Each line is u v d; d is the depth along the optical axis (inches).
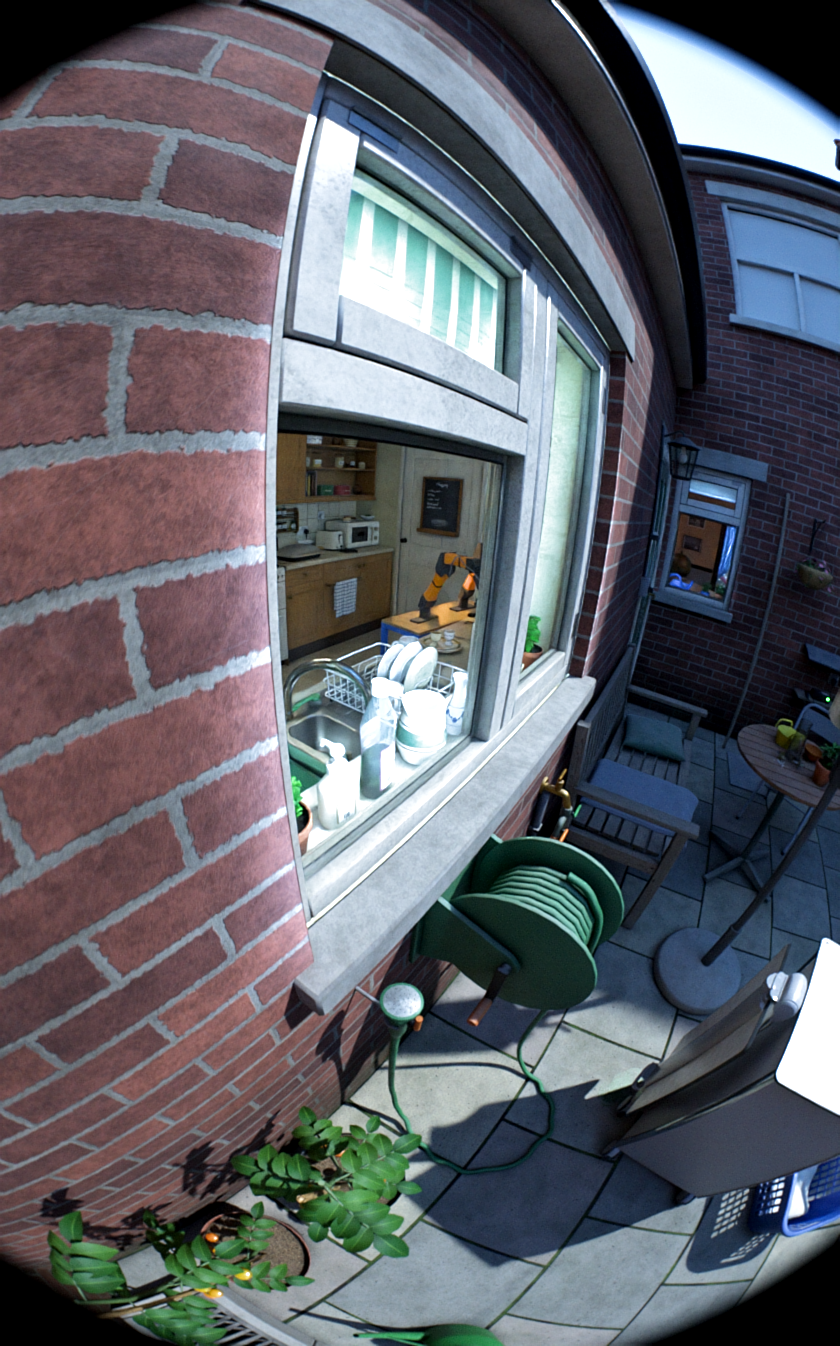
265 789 13.69
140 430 7.10
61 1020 7.92
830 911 54.46
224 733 11.69
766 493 91.91
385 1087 39.45
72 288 4.31
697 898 66.15
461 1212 22.53
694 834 50.79
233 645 11.12
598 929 28.25
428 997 47.20
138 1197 10.24
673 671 128.36
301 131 5.02
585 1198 21.85
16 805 6.88
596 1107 34.46
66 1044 7.98
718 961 49.84
